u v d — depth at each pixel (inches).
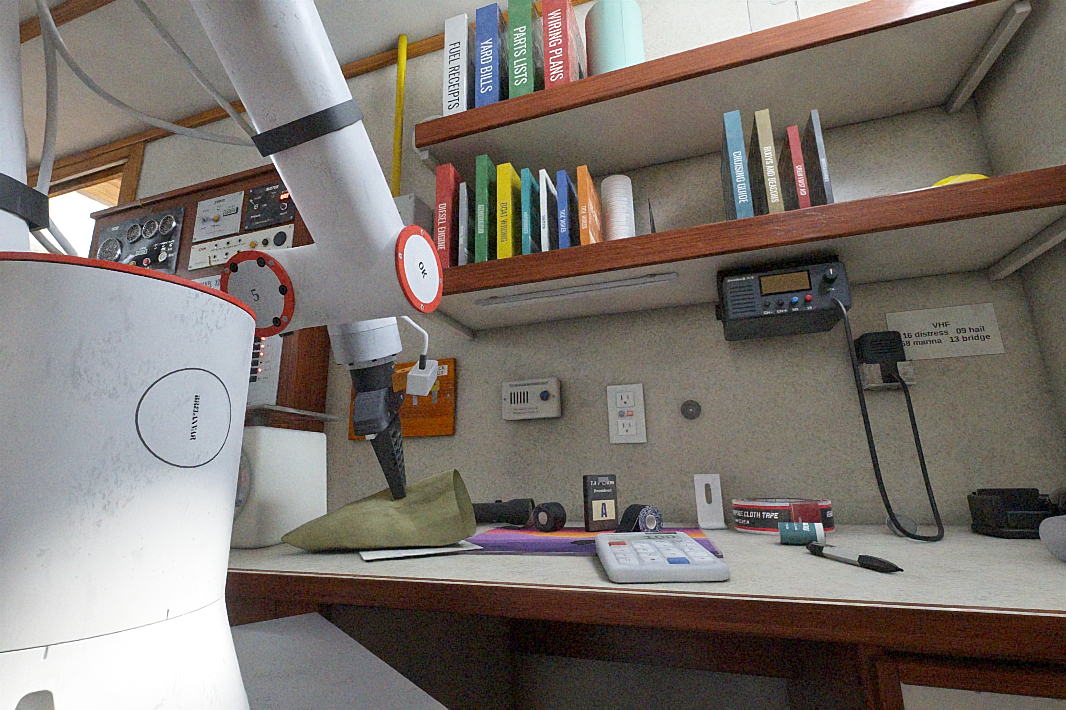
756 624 13.86
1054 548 18.46
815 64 31.38
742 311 28.86
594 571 18.26
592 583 16.30
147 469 7.68
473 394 42.28
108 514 7.23
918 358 32.38
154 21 12.47
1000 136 32.16
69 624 6.75
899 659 13.48
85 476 7.14
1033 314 30.73
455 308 37.59
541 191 35.04
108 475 7.31
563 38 36.98
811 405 33.84
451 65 40.02
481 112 36.80
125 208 56.48
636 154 39.92
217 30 12.76
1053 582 15.11
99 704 6.69
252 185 50.93
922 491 30.84
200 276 50.49
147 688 7.16
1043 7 27.51
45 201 12.22
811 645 21.12
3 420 6.88
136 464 7.58
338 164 14.72
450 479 24.57
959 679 12.82
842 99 34.42
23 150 11.89
